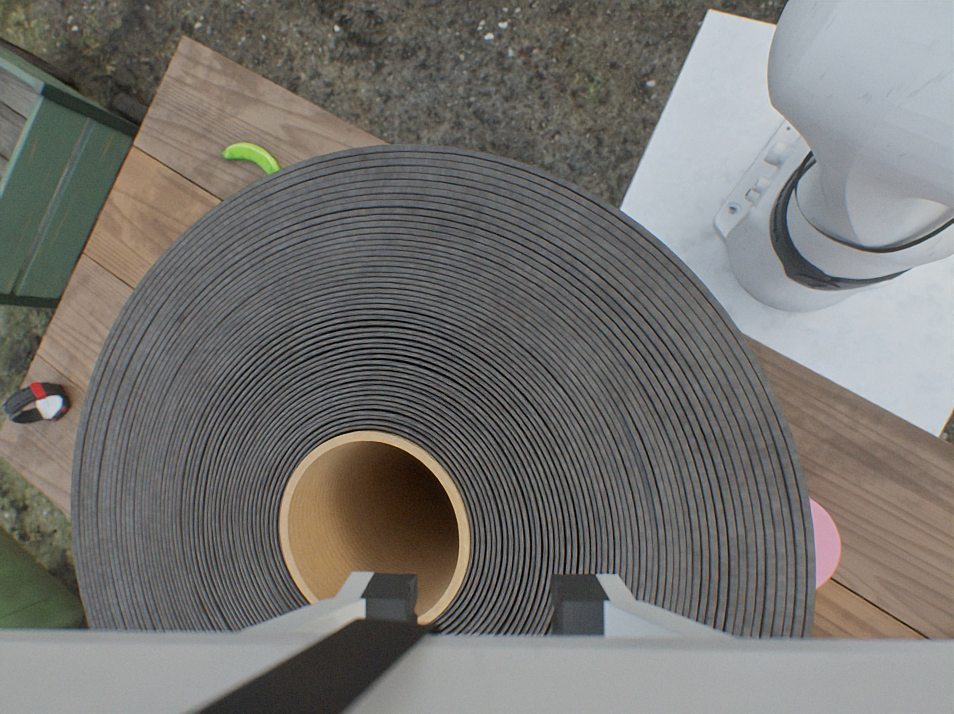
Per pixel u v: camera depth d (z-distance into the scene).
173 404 0.235
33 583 1.713
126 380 0.242
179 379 0.235
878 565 0.502
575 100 1.327
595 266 0.186
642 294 0.182
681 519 0.178
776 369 0.526
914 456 0.495
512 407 0.197
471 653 0.064
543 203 0.192
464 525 0.197
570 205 0.188
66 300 0.774
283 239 0.220
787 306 0.551
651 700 0.055
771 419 0.171
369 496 0.290
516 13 1.368
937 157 0.235
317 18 1.523
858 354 0.544
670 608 0.179
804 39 0.241
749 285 0.561
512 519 0.197
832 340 0.551
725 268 0.578
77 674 0.060
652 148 0.599
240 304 0.226
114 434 0.243
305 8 1.534
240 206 0.226
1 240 1.169
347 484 0.267
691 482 0.180
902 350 0.534
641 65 1.285
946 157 0.233
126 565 0.242
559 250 0.189
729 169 0.578
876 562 0.503
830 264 0.410
